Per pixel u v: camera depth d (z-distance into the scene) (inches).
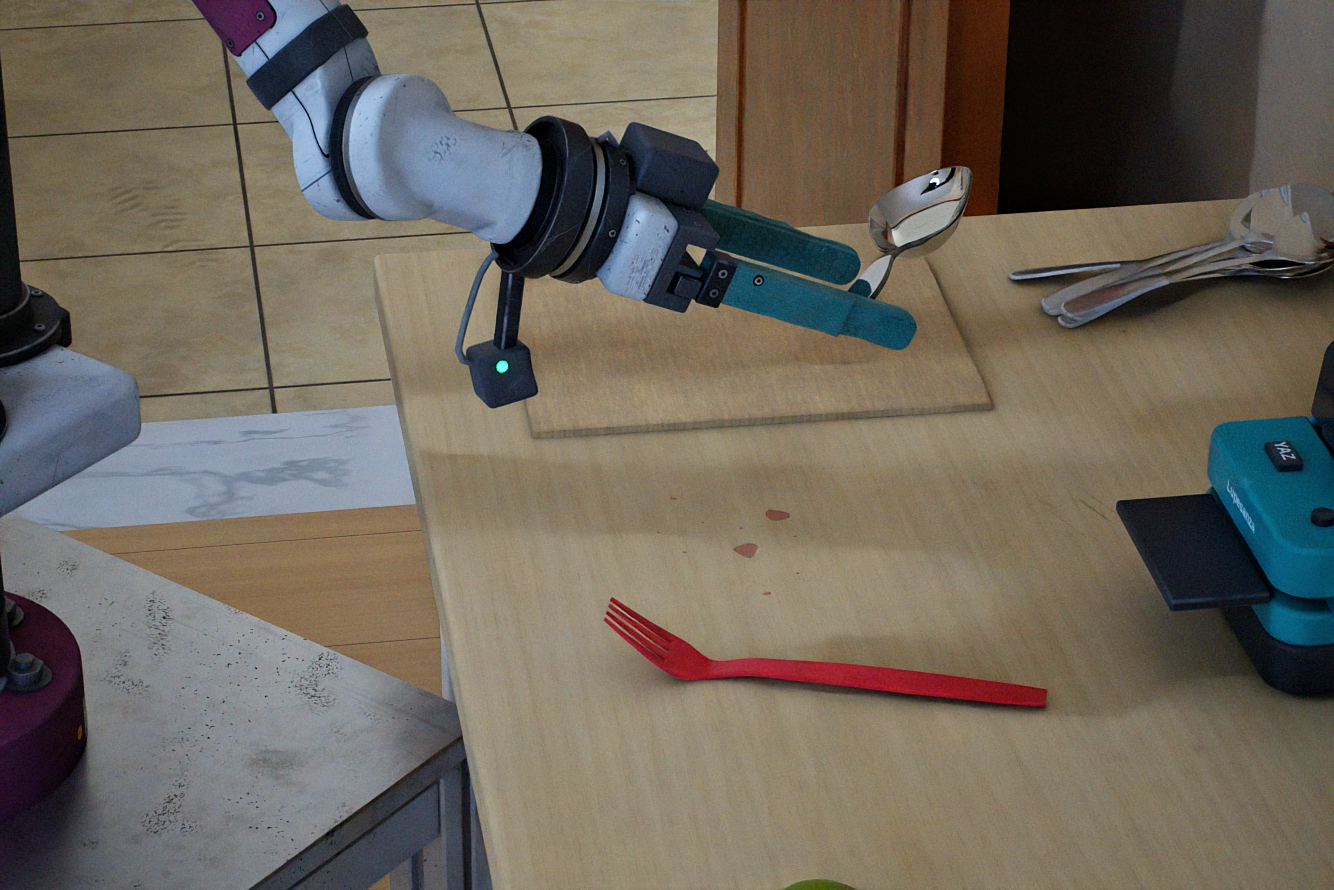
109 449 67.69
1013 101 119.43
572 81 166.64
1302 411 69.99
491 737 59.67
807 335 72.31
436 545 65.21
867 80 99.44
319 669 71.82
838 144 104.19
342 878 67.85
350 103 55.97
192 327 144.25
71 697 67.94
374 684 71.35
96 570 75.12
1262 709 60.63
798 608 63.36
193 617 73.51
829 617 63.10
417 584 126.87
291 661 72.07
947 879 56.26
